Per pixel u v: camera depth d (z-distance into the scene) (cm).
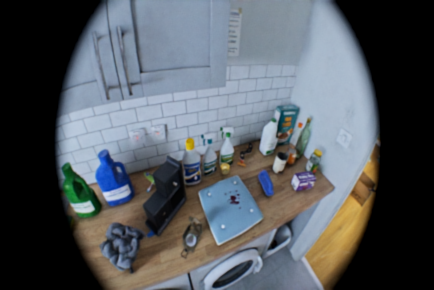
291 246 146.2
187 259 64.1
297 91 117.7
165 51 46.9
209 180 97.7
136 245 57.7
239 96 104.0
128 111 79.8
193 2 43.2
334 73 86.2
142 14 39.5
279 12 86.5
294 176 94.8
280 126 117.5
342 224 170.5
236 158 114.3
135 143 88.8
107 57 40.1
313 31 93.8
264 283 130.1
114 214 76.2
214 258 66.1
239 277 110.6
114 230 63.9
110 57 40.5
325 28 84.9
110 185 72.6
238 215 76.6
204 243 69.7
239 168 106.8
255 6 79.9
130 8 36.9
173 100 87.5
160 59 47.4
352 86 76.6
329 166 99.7
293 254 144.7
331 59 86.2
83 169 82.8
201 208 83.1
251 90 105.7
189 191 90.9
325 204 105.9
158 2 39.7
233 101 104.0
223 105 102.3
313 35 94.6
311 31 95.3
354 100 76.9
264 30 88.8
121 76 44.2
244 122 117.0
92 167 84.9
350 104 79.7
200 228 67.7
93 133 76.6
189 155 83.1
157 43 44.9
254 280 132.2
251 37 88.0
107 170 69.7
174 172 72.3
